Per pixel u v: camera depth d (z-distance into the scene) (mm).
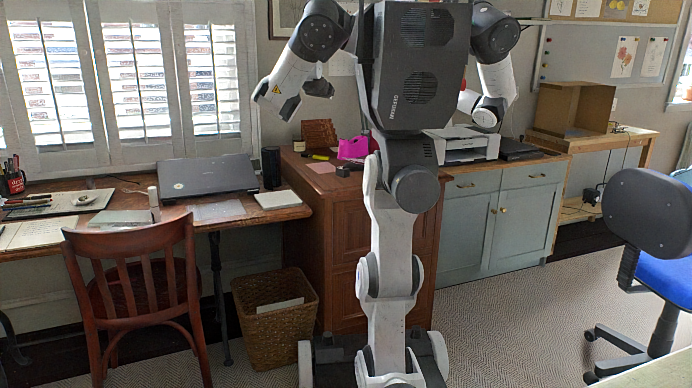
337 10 1125
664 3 3011
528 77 2774
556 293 2446
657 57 3154
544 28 2672
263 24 2056
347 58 2265
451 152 2324
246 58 2033
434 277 2002
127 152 1966
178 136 2027
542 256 2652
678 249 1401
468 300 2366
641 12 2952
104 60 1817
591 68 2938
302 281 1966
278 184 1878
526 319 2220
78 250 1289
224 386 1770
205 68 1982
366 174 1258
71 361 1892
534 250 2619
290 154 2072
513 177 2347
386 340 1429
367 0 2212
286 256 2363
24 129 1786
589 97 2860
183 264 1775
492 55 1130
